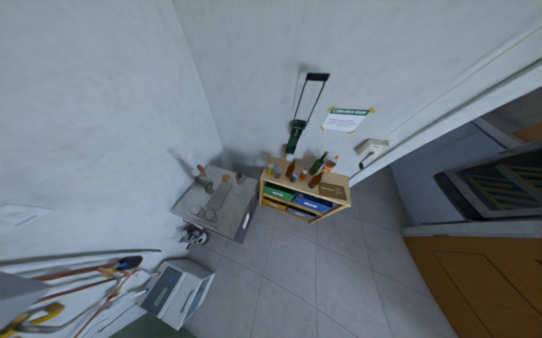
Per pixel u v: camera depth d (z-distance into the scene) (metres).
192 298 1.073
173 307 1.055
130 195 0.789
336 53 0.660
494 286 1.260
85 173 0.617
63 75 0.528
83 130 0.580
